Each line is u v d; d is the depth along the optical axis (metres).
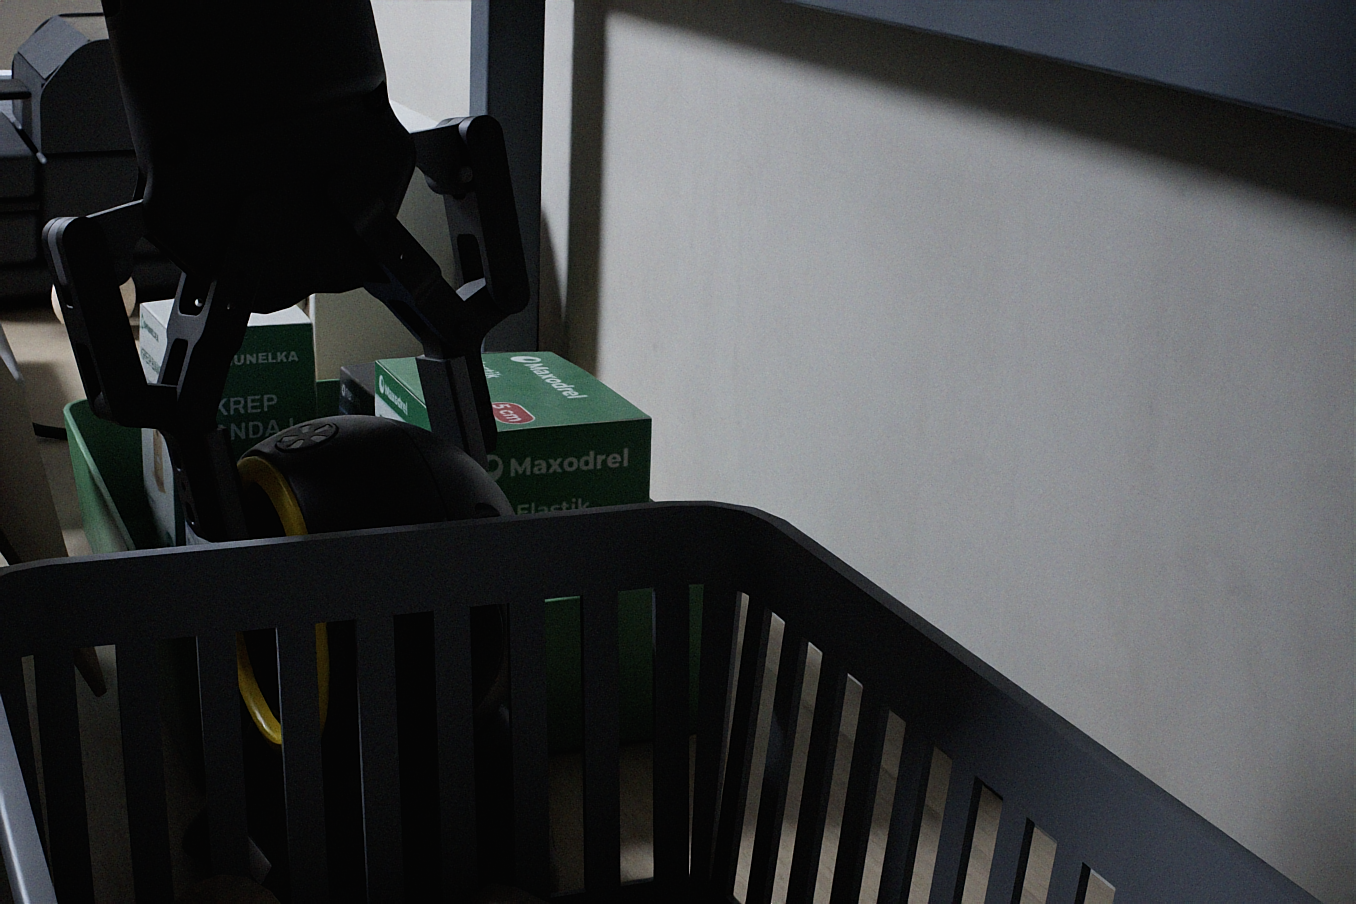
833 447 0.827
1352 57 0.466
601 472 0.745
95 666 0.574
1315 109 0.480
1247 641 0.593
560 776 0.720
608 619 0.583
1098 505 0.659
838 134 0.800
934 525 0.758
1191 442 0.611
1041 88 0.668
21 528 0.589
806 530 0.856
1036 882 0.657
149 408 0.583
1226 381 0.593
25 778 0.523
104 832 0.664
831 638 0.540
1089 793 0.435
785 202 0.848
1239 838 0.603
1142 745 0.646
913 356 0.762
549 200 1.108
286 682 0.550
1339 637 0.555
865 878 0.657
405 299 0.623
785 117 0.841
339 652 0.565
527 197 1.057
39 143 1.321
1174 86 0.532
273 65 0.565
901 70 0.751
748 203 0.880
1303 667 0.570
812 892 0.553
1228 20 0.507
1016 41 0.598
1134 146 0.624
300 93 0.569
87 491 0.864
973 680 0.477
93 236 0.568
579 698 0.729
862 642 0.525
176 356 0.605
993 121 0.696
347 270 0.610
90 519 0.878
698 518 0.585
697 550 0.587
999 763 0.467
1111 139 0.634
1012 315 0.697
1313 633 0.565
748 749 0.586
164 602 0.533
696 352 0.944
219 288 0.585
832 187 0.809
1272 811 0.588
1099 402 0.654
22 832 0.383
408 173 0.617
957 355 0.732
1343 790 0.558
